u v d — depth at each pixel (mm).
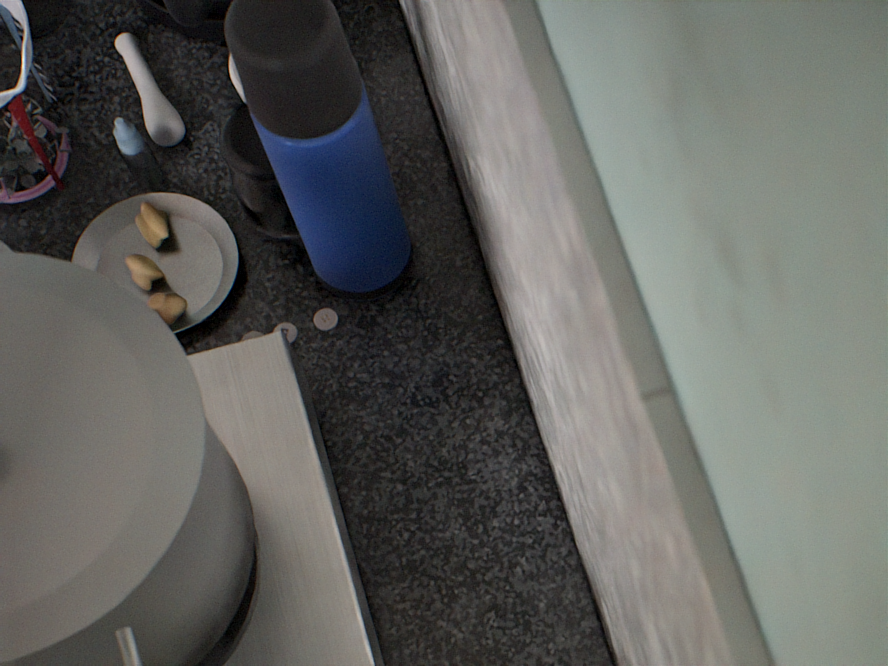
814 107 261
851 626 352
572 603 1120
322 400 1177
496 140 762
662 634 679
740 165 326
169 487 842
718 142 340
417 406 1175
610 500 737
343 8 1302
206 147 1254
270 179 1149
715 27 312
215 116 1265
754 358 370
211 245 1221
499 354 1191
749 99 302
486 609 1119
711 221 372
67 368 862
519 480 1154
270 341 1095
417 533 1139
